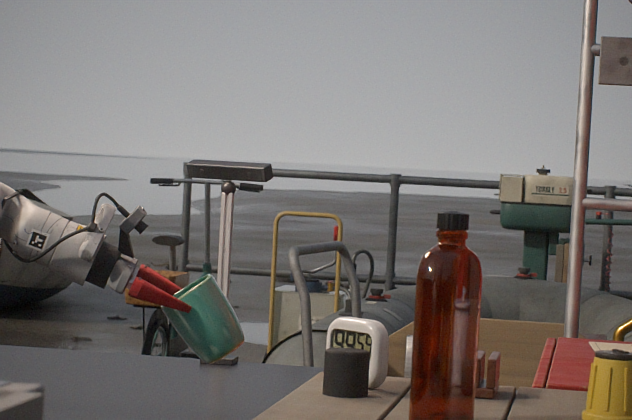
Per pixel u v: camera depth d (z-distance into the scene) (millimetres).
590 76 2962
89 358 3154
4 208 2335
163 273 7500
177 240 7454
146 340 7237
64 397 2644
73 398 2639
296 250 3967
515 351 4929
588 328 6302
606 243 8355
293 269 3941
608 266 8360
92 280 2318
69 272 2305
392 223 8512
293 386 2919
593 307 6384
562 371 2378
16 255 2332
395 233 8519
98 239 2264
